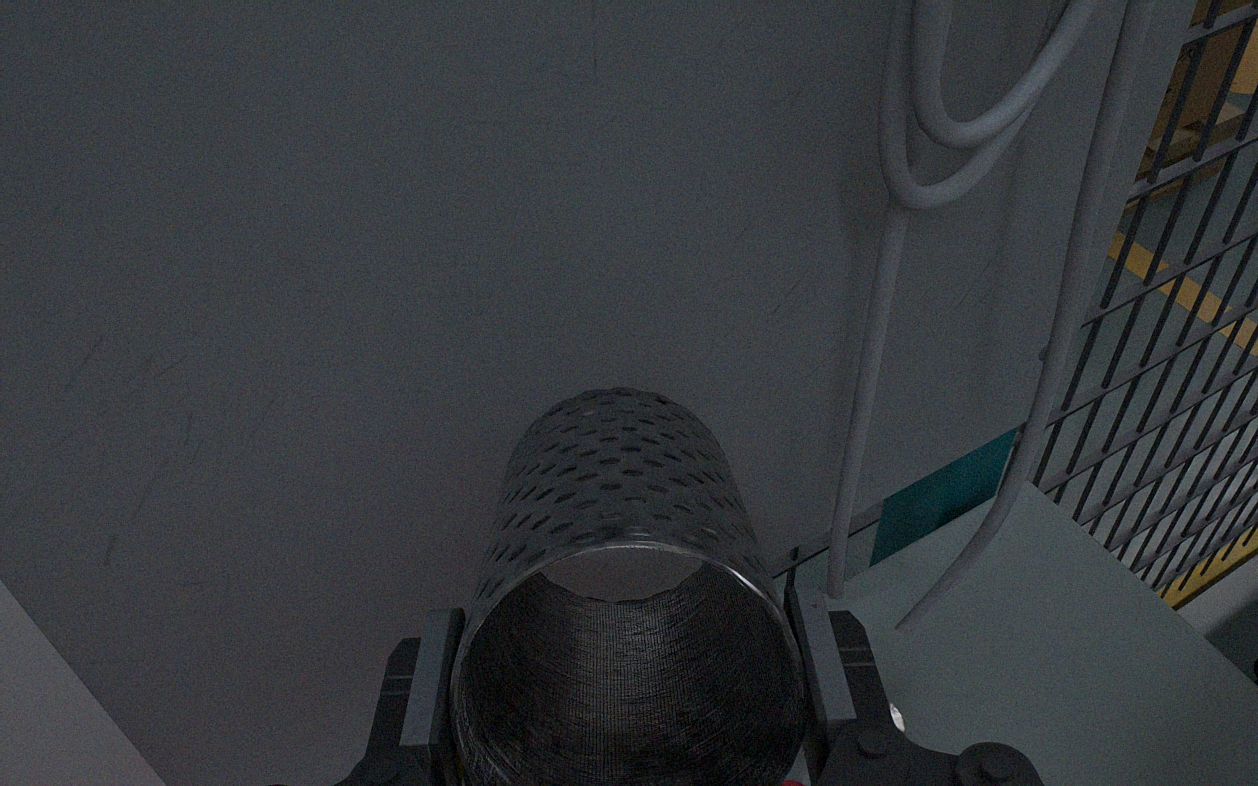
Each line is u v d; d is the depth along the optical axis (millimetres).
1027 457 382
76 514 251
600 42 245
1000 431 495
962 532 523
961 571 417
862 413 332
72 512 250
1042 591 499
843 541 381
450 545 333
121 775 318
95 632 277
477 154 247
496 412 305
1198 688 462
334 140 226
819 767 190
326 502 292
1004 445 538
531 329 292
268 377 255
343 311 255
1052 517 527
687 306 321
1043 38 270
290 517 289
